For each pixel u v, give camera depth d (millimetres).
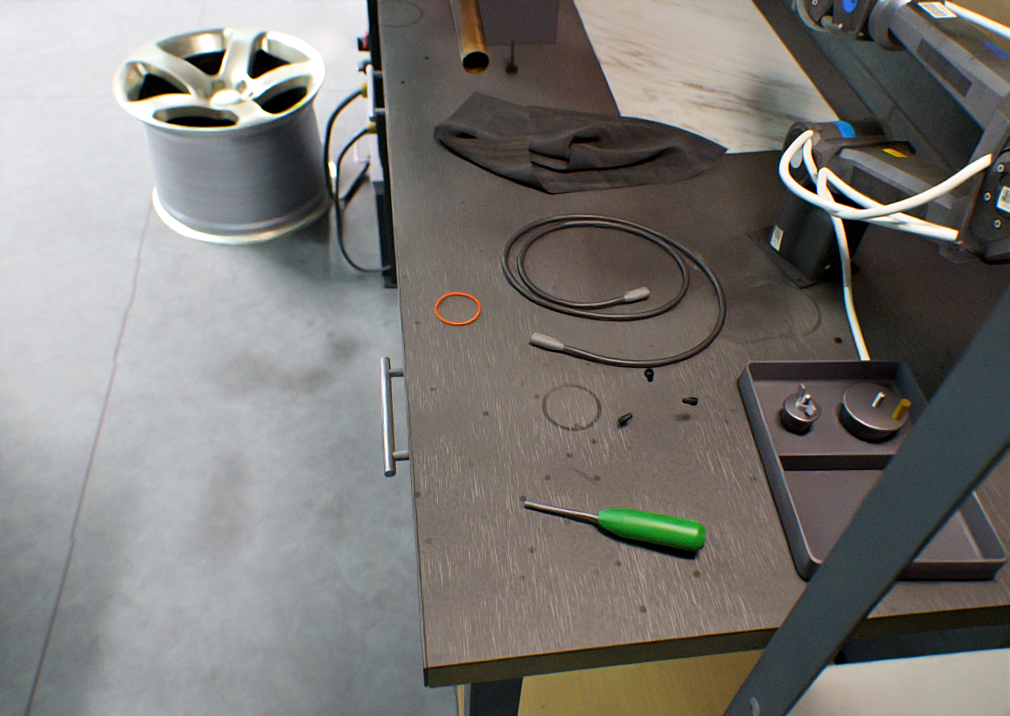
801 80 1147
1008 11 833
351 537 1613
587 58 1170
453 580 616
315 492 1679
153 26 2973
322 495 1675
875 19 688
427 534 641
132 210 2268
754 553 643
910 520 338
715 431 723
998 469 709
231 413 1807
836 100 1117
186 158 2049
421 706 1402
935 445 318
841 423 731
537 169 979
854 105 1109
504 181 962
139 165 2409
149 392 1838
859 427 713
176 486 1676
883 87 1096
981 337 289
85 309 2004
